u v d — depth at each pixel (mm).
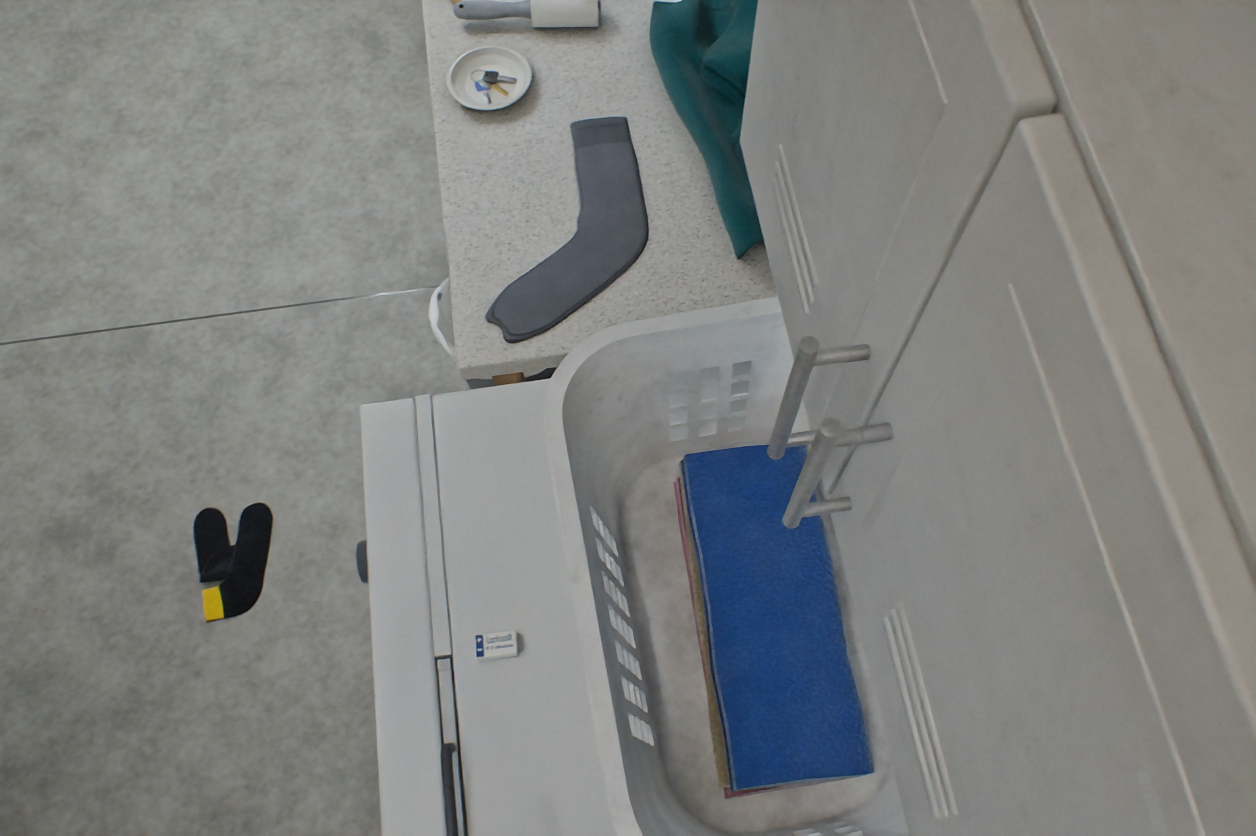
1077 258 358
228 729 2060
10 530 2229
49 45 2786
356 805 2002
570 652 1152
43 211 2567
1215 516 319
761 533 1105
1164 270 353
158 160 2630
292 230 2543
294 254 2515
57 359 2398
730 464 1140
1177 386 342
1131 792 368
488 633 1143
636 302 1427
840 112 599
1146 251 356
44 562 2200
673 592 1176
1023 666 449
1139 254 356
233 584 2164
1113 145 375
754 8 1577
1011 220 401
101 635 2137
